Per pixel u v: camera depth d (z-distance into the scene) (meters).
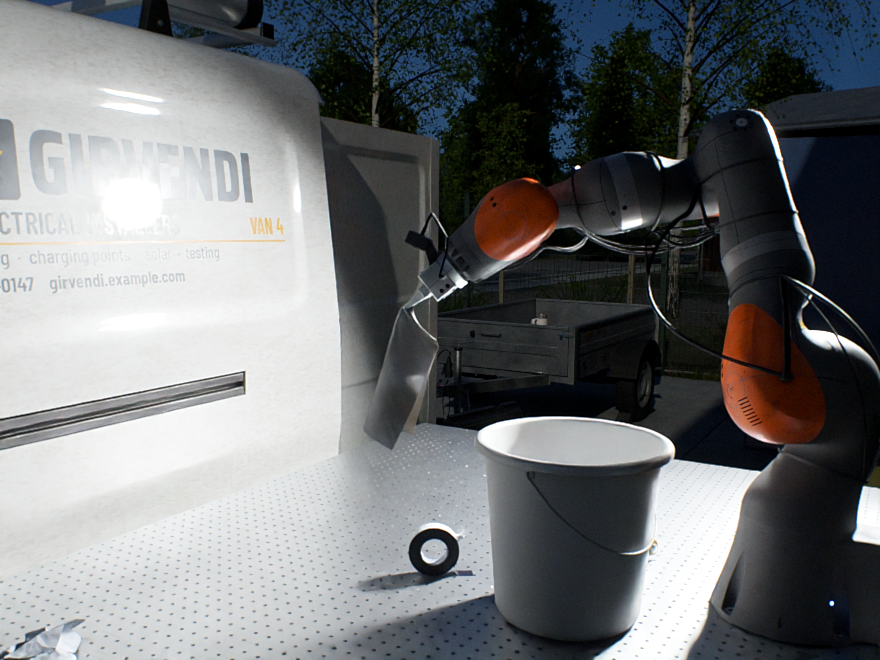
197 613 1.261
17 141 1.529
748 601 1.228
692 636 1.207
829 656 1.147
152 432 1.781
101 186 1.685
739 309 1.269
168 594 1.325
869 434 1.204
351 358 2.722
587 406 6.894
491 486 1.230
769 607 1.203
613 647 1.174
